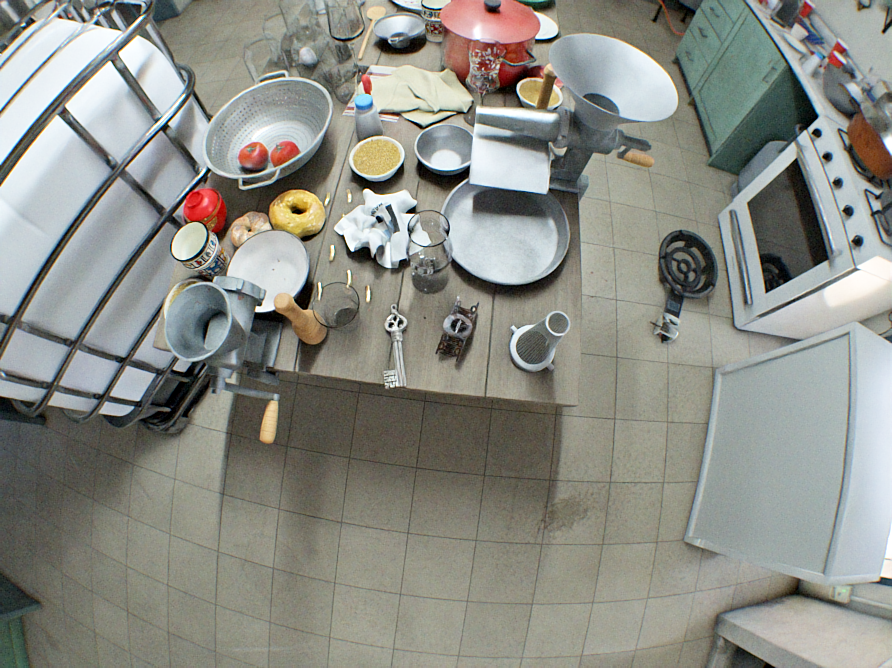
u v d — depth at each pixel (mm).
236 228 726
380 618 1221
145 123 651
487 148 690
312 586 1252
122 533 1268
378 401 1452
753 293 1347
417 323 701
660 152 1797
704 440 1393
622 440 1404
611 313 1545
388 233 743
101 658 1055
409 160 800
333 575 1267
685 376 1470
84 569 1196
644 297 1566
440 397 1456
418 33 854
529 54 751
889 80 761
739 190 1661
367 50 915
